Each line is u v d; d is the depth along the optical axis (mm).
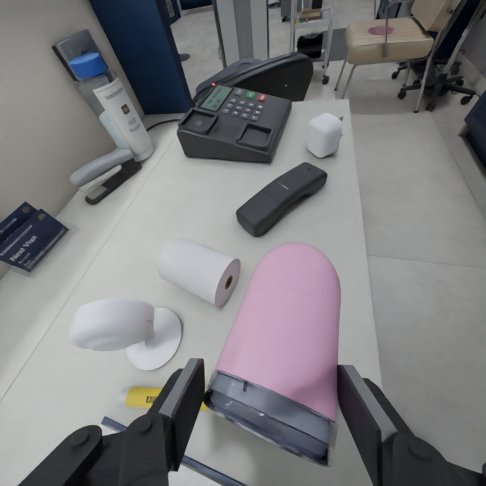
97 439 68
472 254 980
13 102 326
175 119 542
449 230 1064
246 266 281
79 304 287
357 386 88
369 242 1092
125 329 164
